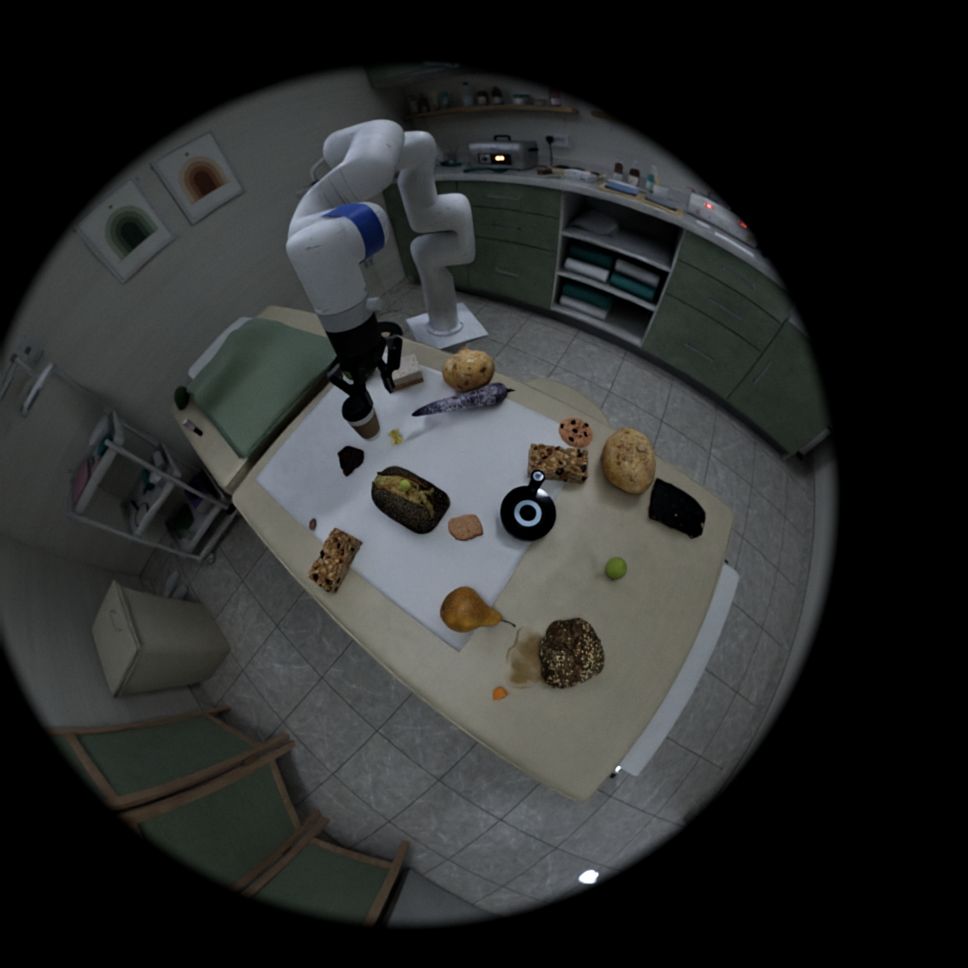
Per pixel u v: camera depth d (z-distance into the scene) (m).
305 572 0.563
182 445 1.409
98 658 0.771
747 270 0.460
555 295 1.402
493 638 0.441
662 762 0.616
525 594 0.456
